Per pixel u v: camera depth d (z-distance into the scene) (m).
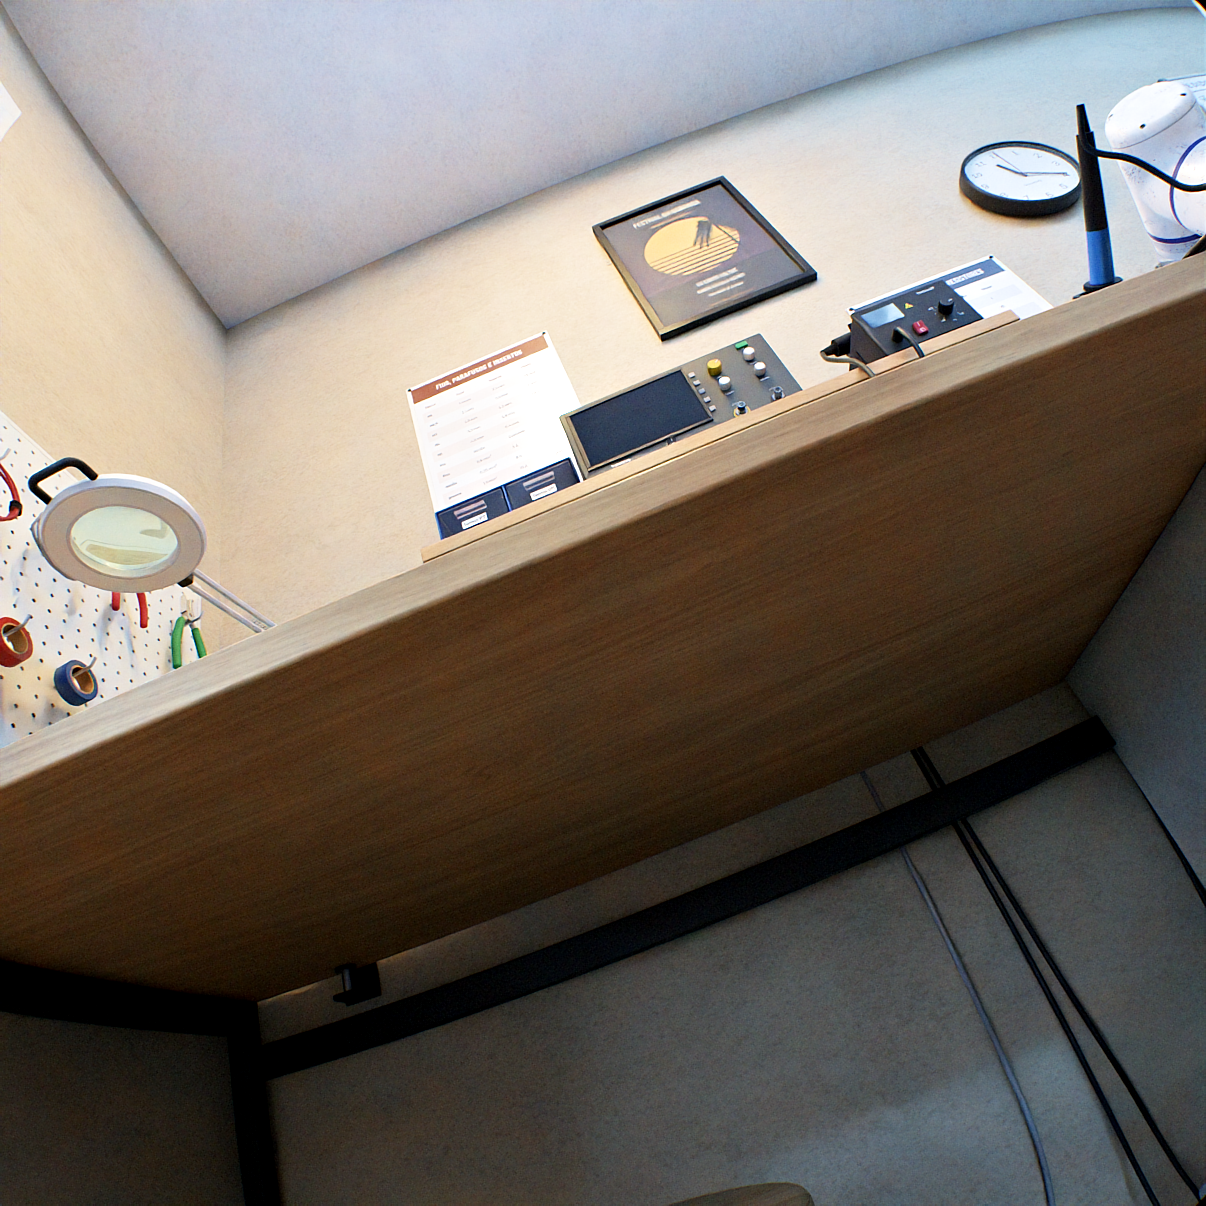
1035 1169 0.638
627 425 0.947
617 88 1.661
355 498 1.366
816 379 1.248
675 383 0.966
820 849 0.816
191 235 1.619
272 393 1.617
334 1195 0.772
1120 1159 0.618
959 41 1.769
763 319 1.358
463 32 1.470
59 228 1.175
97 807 0.431
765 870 0.819
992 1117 0.675
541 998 0.844
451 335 1.563
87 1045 0.670
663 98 1.710
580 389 1.375
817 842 0.821
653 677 0.519
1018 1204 0.625
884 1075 0.721
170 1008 0.748
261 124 1.487
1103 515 0.544
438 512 1.016
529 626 0.421
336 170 1.618
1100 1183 0.612
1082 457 0.465
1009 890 0.774
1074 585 0.636
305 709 0.417
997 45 1.740
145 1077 0.724
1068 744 0.805
